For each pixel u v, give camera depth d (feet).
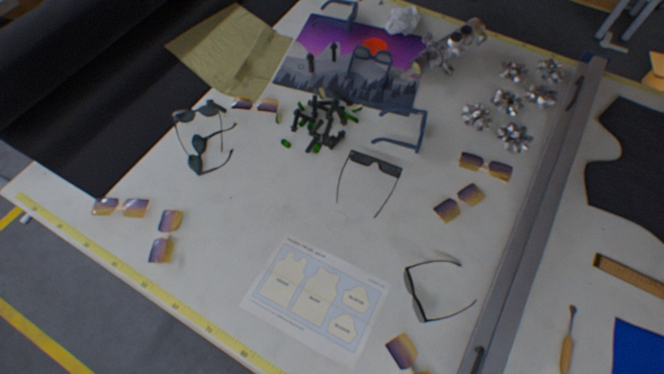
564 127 3.469
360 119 3.671
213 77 3.951
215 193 3.278
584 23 8.688
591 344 2.663
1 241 6.142
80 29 3.569
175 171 3.391
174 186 3.315
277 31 4.309
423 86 3.879
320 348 2.659
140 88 3.868
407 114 3.686
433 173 3.364
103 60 4.169
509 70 3.852
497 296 2.721
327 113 3.627
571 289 2.853
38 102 3.821
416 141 3.538
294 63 4.041
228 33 4.287
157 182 3.336
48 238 6.163
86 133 3.587
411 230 3.097
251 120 3.674
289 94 3.836
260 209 3.199
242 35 4.270
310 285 2.878
